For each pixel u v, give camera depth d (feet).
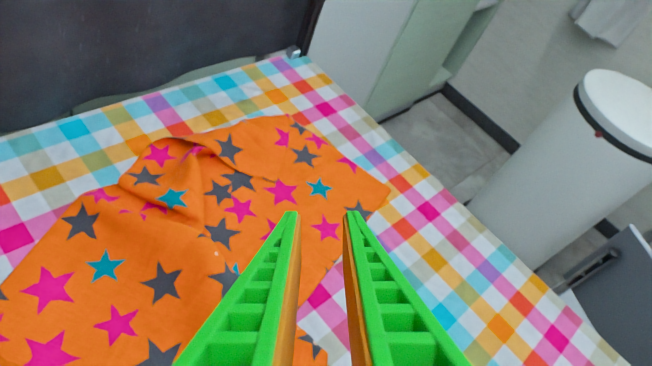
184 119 2.326
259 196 2.156
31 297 1.608
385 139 2.675
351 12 3.962
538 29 6.259
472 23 6.808
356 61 4.656
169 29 2.211
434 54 6.003
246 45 2.692
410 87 6.291
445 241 2.326
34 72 1.870
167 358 1.613
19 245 1.712
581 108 4.341
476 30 6.805
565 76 6.238
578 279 2.948
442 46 5.986
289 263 0.365
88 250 1.767
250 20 2.556
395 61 5.367
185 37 2.344
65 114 2.797
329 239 2.120
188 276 1.724
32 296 1.611
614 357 2.183
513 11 6.403
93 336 1.589
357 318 0.291
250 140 2.281
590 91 4.310
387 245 2.205
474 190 6.460
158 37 2.185
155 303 1.713
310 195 2.248
